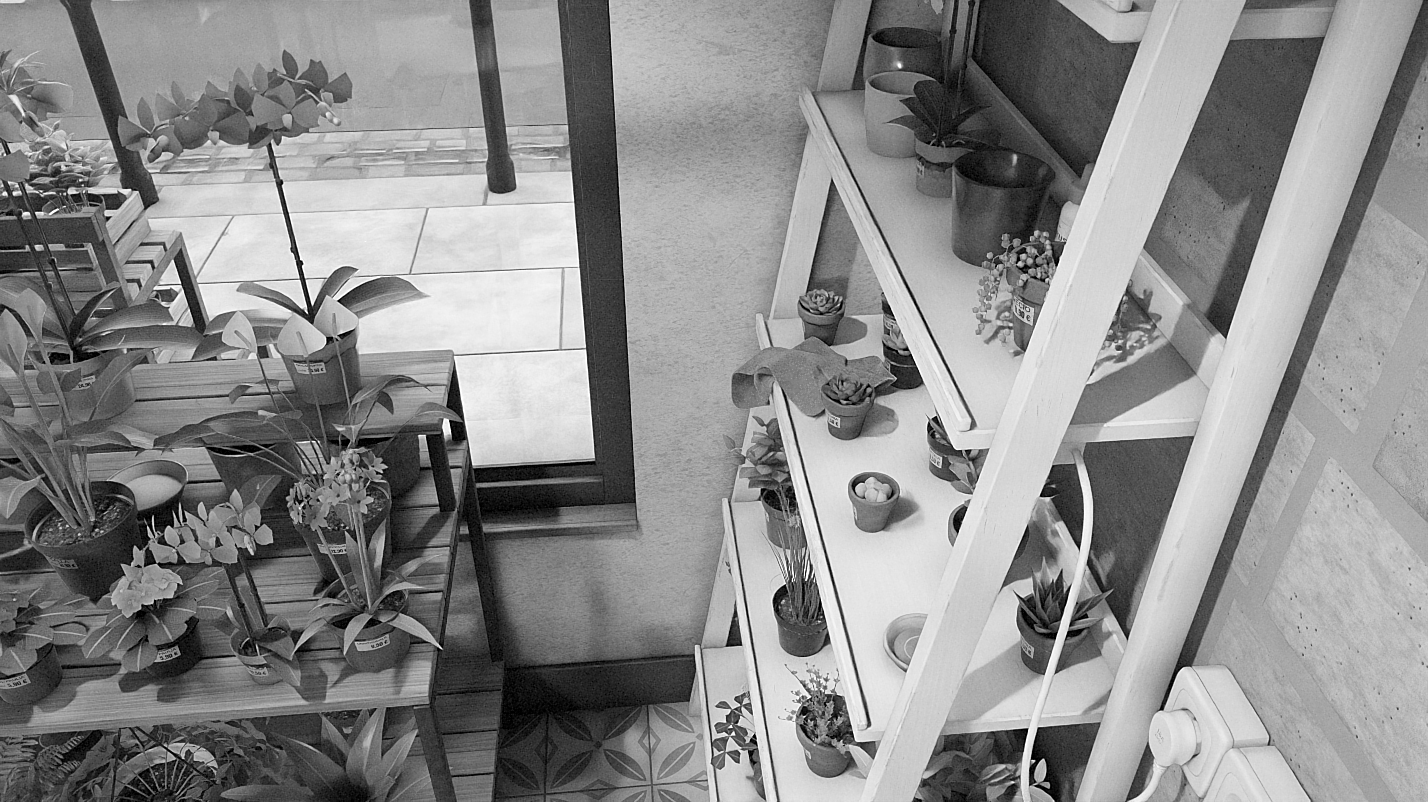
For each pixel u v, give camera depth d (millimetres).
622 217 1568
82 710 1281
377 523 1408
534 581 1970
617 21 1406
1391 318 715
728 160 1533
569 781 2037
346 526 1414
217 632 1382
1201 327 873
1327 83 663
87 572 1391
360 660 1313
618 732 2128
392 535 1532
